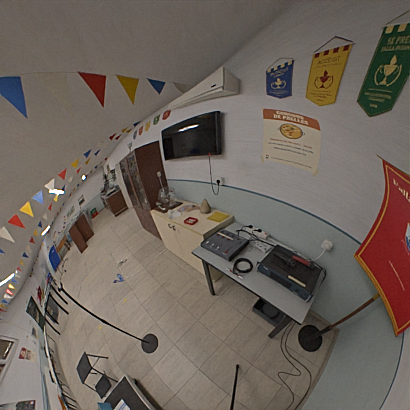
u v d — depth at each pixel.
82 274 2.102
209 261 1.087
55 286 2.009
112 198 2.894
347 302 1.112
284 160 0.651
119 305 1.700
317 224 0.871
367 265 0.600
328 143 0.321
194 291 1.813
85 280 1.995
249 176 0.918
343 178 0.483
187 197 1.581
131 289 1.844
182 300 1.744
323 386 0.984
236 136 0.642
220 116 0.454
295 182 0.742
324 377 1.083
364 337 0.851
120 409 0.819
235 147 0.744
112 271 2.065
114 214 3.357
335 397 0.711
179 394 1.169
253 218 1.239
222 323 1.587
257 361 1.362
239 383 1.247
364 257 0.609
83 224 2.429
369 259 0.573
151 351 1.386
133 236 2.601
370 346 0.702
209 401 1.146
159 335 1.500
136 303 1.720
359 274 0.854
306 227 0.954
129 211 3.504
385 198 0.255
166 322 1.587
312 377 1.229
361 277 0.853
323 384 1.009
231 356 1.394
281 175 0.763
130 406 0.875
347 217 0.663
